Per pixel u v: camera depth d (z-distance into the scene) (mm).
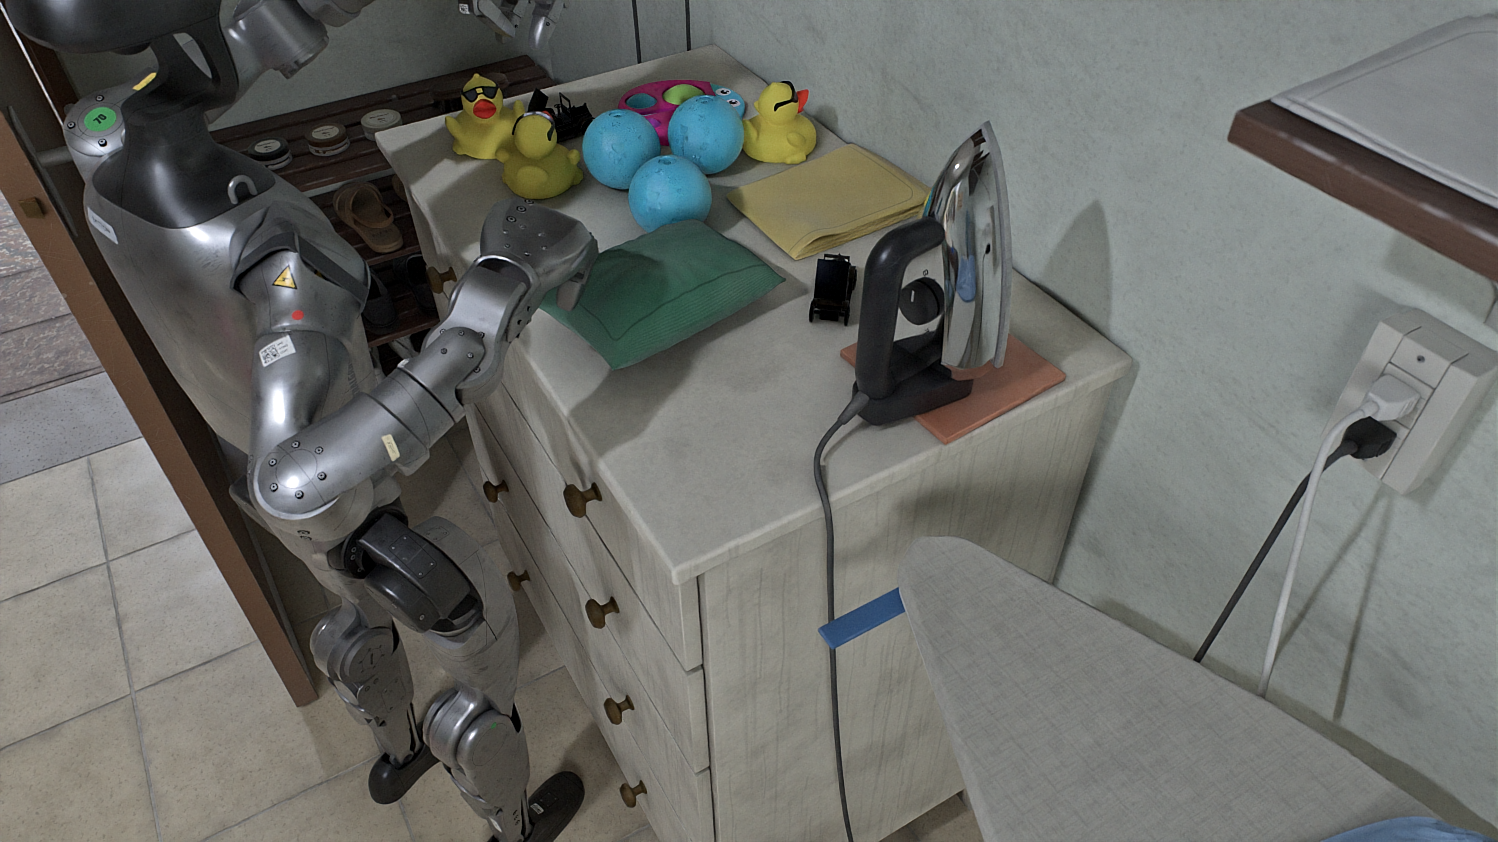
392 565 1106
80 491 2154
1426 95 564
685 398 976
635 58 1833
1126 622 1194
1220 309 917
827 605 1021
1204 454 996
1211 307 925
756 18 1426
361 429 741
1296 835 716
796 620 1007
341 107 2027
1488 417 748
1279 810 728
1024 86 1028
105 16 732
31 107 1407
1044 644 827
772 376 997
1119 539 1151
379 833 1627
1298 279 840
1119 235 989
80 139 919
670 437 939
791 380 993
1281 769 750
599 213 1204
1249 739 767
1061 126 1004
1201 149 875
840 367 1005
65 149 1146
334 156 1893
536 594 1700
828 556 907
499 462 1533
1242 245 874
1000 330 912
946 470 984
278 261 793
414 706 1785
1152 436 1048
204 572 1999
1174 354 983
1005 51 1033
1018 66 1025
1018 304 1073
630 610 1100
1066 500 1155
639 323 961
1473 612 814
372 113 1952
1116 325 1035
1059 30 963
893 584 1065
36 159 1122
